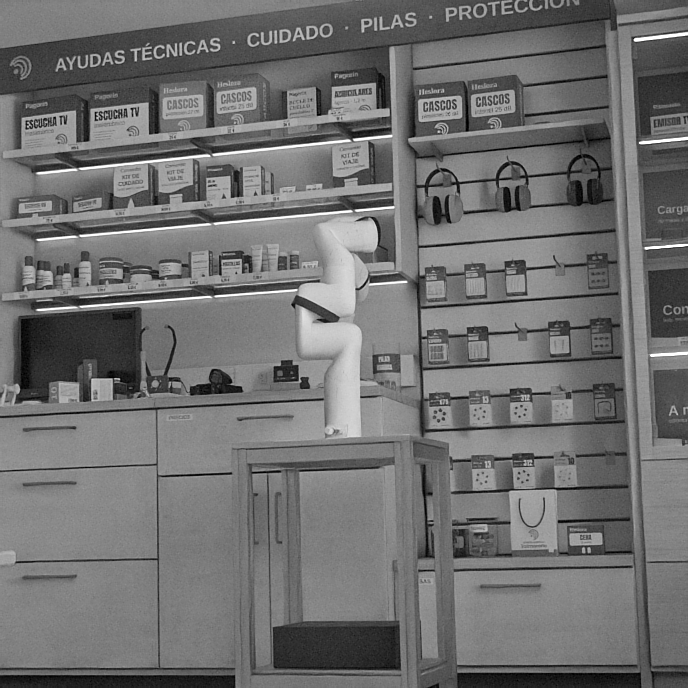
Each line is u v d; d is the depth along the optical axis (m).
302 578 4.094
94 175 4.997
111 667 4.228
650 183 4.457
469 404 4.420
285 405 4.168
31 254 5.008
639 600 3.963
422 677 3.410
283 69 4.841
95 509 4.300
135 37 4.728
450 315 4.576
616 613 3.916
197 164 4.728
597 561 3.934
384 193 4.566
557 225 4.512
